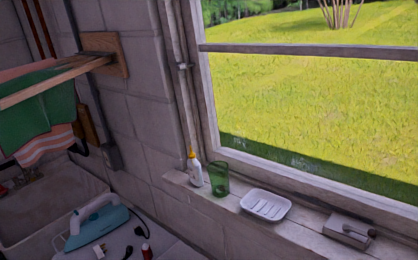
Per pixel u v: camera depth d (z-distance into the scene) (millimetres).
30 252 1295
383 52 532
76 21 1117
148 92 968
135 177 1319
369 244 643
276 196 799
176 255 1056
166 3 797
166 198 1185
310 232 700
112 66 1029
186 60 869
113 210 1225
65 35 1246
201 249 1157
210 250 1102
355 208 691
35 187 1680
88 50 1106
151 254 1063
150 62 894
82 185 1850
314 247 659
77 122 1441
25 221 1663
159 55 857
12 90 798
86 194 1857
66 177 1802
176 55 854
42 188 1709
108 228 1203
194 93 918
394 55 521
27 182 1677
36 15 1377
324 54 608
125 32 930
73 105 956
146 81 950
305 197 779
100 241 1177
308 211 762
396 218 629
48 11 1263
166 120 960
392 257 605
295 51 650
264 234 819
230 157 932
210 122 943
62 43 1288
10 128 812
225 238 1005
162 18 823
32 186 1668
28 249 1285
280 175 814
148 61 899
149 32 847
